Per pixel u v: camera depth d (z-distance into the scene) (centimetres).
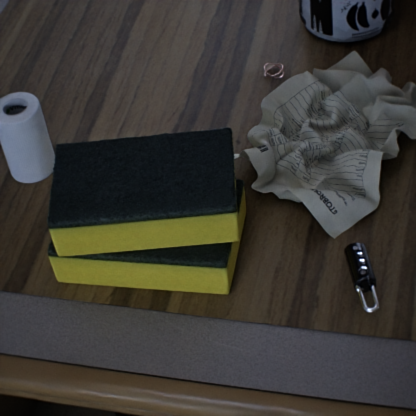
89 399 77.9
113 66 105.1
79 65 105.8
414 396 73.6
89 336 80.7
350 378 75.3
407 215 86.1
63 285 84.6
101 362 78.8
